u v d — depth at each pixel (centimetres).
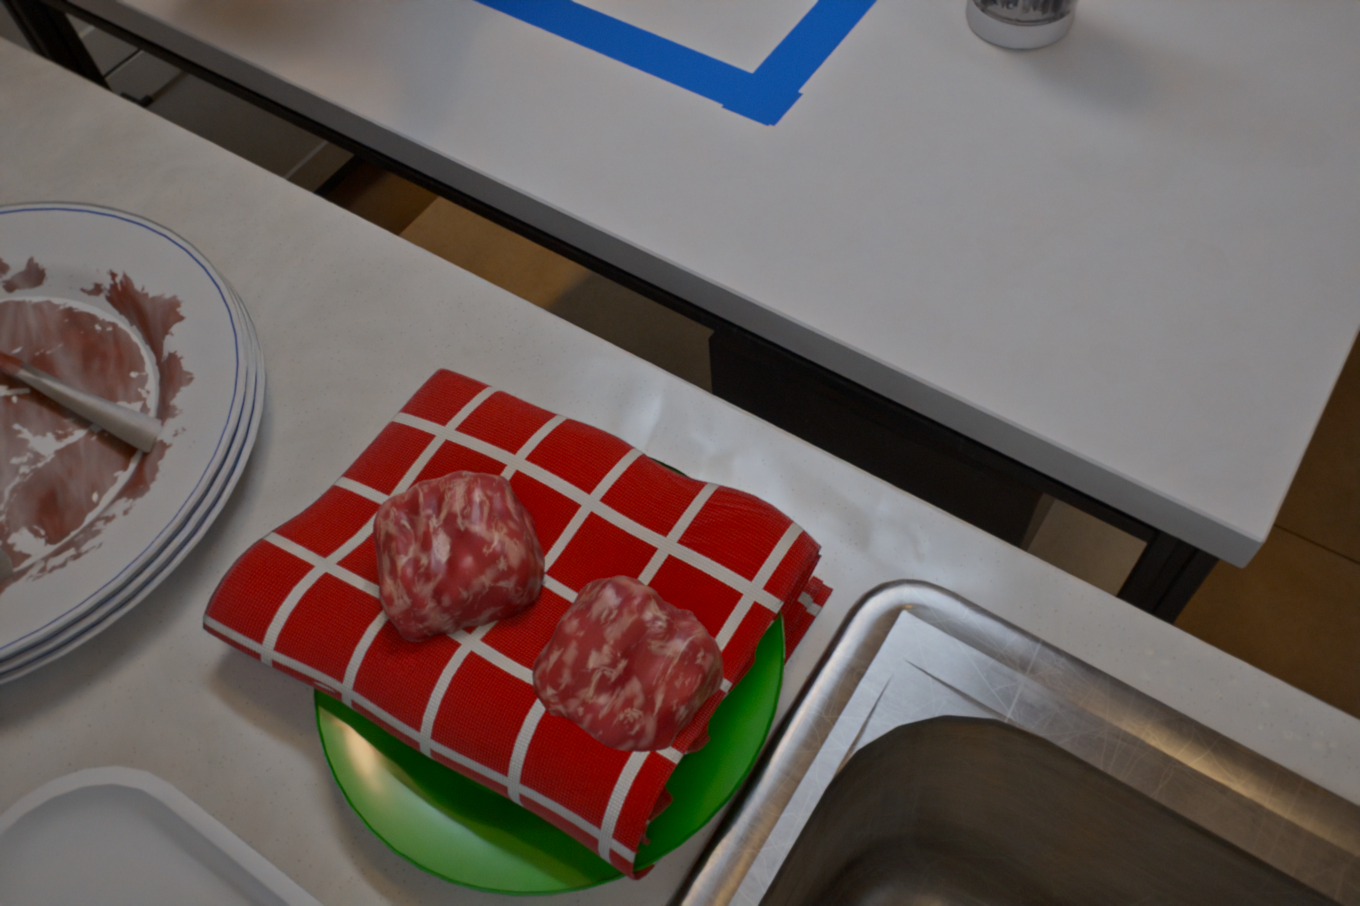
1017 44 72.6
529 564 42.6
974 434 60.2
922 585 47.3
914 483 113.8
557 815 39.7
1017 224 64.9
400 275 59.0
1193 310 60.8
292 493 52.1
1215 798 42.1
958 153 68.2
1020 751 45.1
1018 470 62.1
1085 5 75.0
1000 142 68.5
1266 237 63.3
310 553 46.5
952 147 68.6
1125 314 60.9
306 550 46.6
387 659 42.6
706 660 40.1
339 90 74.7
